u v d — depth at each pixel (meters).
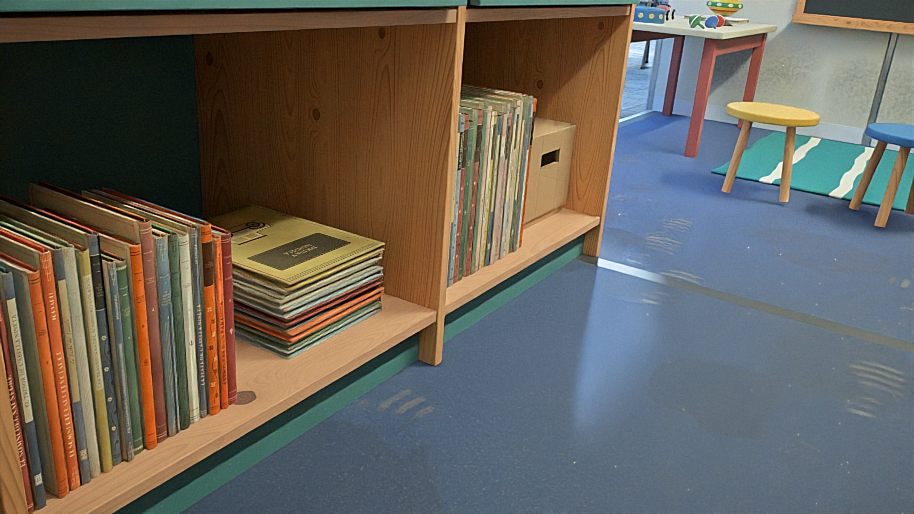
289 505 0.926
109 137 1.282
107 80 1.253
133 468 0.815
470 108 1.275
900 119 3.253
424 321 1.207
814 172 2.764
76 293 0.724
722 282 1.710
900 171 2.104
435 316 1.233
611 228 2.014
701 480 1.029
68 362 0.734
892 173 2.118
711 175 2.636
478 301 1.418
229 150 1.398
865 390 1.293
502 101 1.388
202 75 1.384
